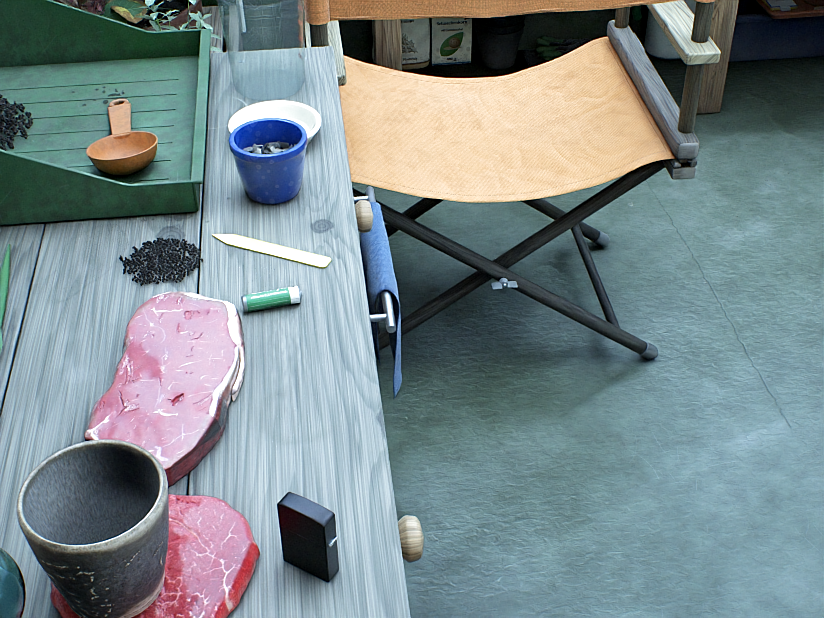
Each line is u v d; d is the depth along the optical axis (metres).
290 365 0.921
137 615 0.714
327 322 0.963
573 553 1.787
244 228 1.072
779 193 2.574
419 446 1.972
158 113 1.237
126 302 0.988
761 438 1.977
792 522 1.830
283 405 0.885
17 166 1.042
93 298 0.993
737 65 3.060
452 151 1.975
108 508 0.730
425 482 1.907
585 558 1.779
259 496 0.812
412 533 0.859
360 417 0.873
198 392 0.867
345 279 1.009
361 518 0.795
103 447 0.706
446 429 2.003
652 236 2.450
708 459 1.940
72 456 0.703
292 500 0.733
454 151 1.976
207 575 0.737
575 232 2.342
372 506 0.804
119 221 1.084
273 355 0.931
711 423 2.007
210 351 0.905
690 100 1.795
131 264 1.031
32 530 0.651
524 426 2.007
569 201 2.559
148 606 0.711
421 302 2.283
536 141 1.989
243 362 0.911
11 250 1.050
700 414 2.025
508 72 3.045
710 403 2.046
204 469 0.833
